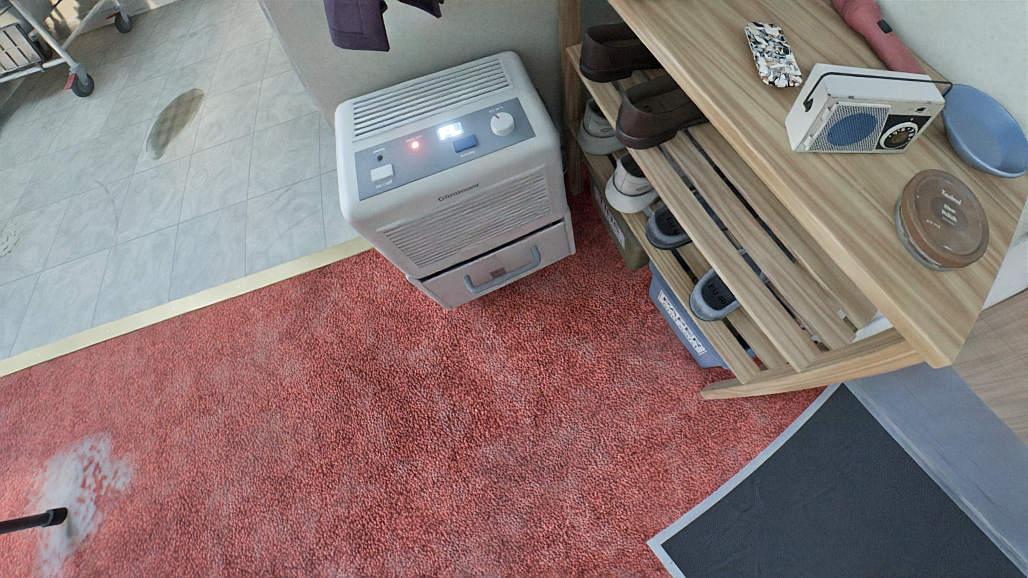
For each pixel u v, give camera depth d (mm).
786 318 366
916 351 197
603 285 792
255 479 260
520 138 490
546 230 652
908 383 548
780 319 365
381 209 377
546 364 633
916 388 533
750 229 446
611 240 880
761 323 360
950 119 336
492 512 386
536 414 551
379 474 368
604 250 857
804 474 519
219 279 479
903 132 275
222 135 725
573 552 363
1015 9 333
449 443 460
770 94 328
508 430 513
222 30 990
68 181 380
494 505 397
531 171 509
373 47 331
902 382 561
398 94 490
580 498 445
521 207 549
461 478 417
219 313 432
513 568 317
